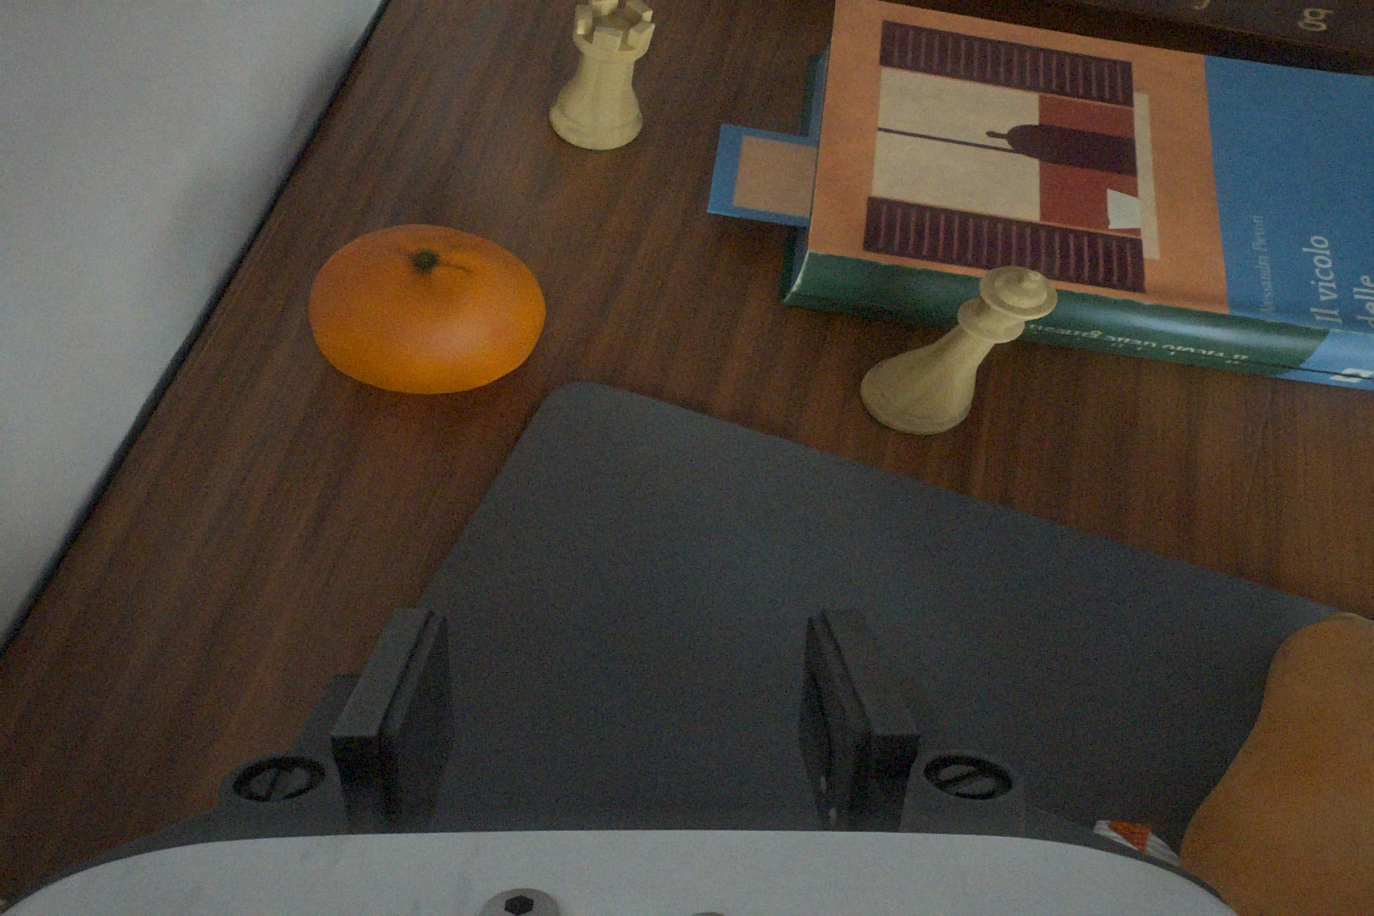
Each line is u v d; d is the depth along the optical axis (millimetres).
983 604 312
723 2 420
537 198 361
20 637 271
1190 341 347
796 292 338
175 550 286
